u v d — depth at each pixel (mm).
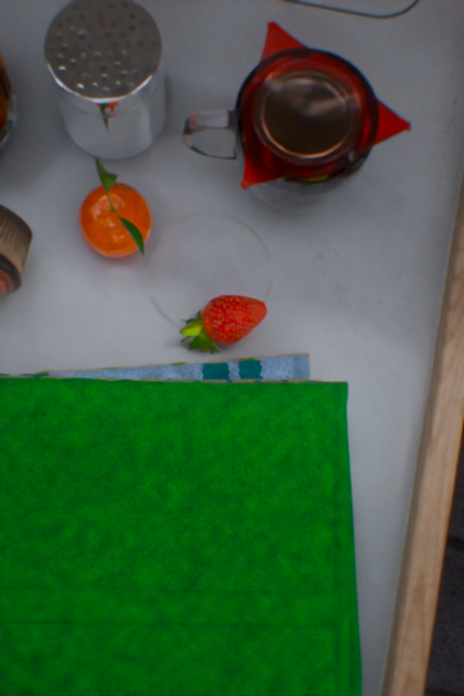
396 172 746
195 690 648
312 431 681
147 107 683
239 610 658
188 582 660
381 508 701
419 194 744
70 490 669
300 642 655
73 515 666
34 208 735
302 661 653
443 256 735
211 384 673
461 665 1117
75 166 741
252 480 674
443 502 683
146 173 742
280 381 688
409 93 758
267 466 676
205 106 752
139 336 719
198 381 676
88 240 708
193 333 698
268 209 739
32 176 739
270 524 669
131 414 678
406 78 760
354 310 726
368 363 720
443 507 682
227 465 675
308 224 738
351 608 667
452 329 705
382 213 740
